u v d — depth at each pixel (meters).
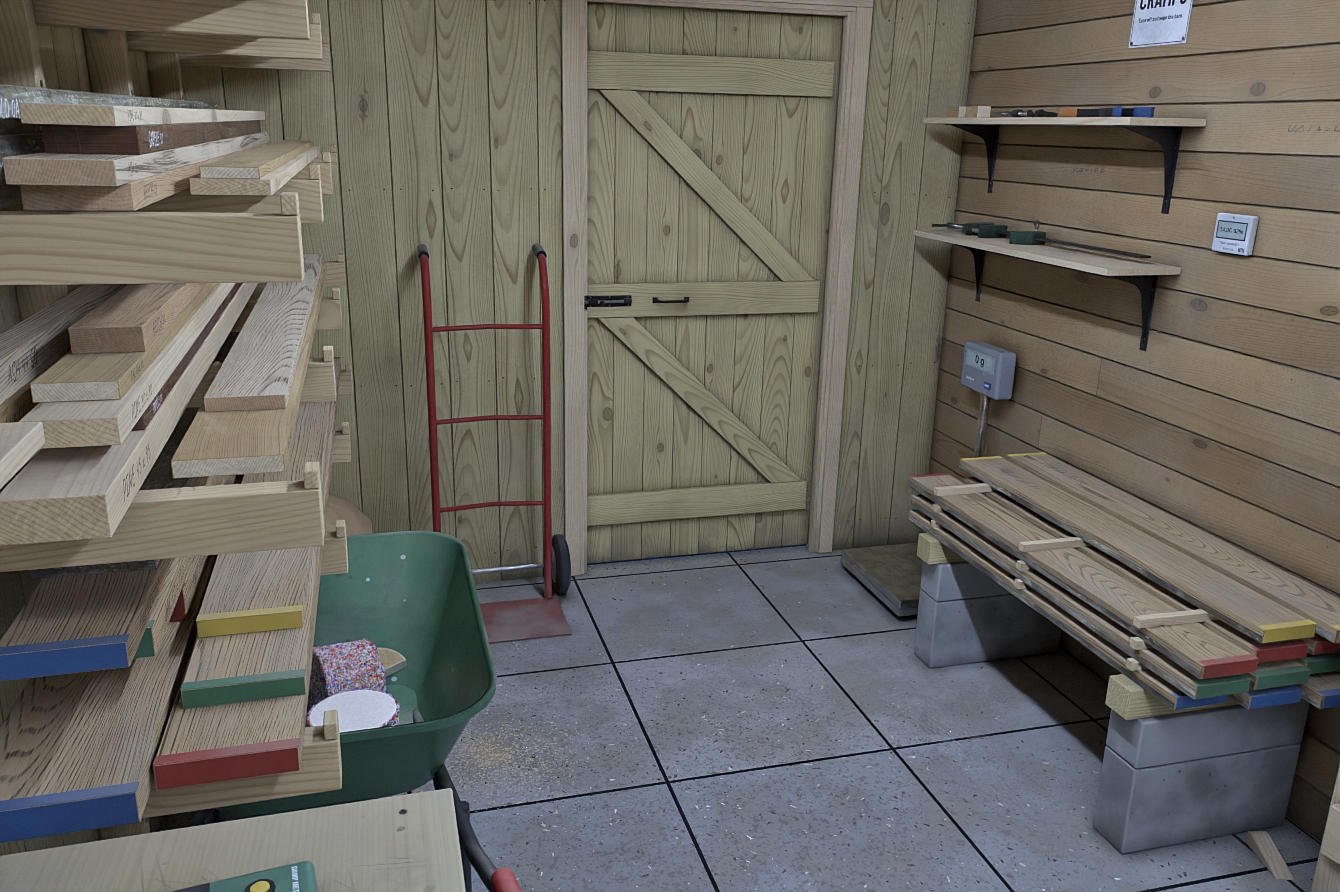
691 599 3.513
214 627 1.387
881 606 3.499
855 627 3.347
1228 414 2.569
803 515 3.932
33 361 1.264
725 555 3.880
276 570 1.536
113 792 1.104
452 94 3.131
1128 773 2.288
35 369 1.269
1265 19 2.408
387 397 3.333
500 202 3.258
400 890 0.942
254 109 3.000
